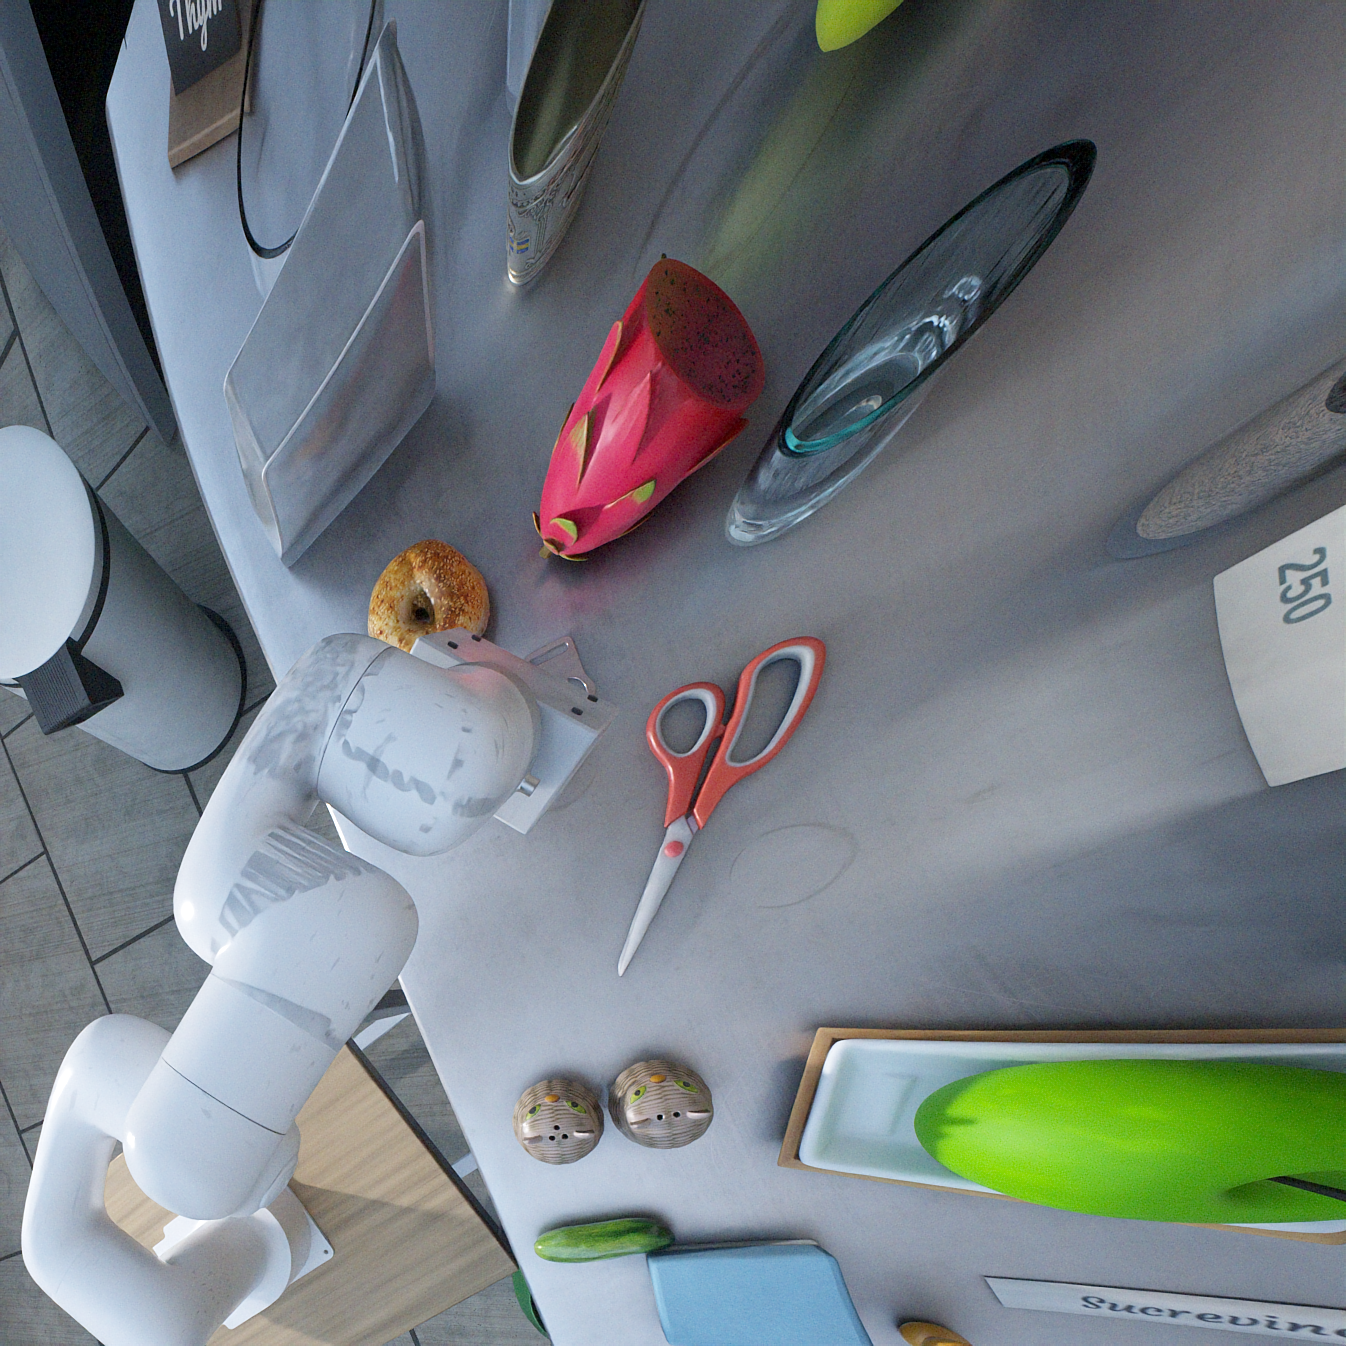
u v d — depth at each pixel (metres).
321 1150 0.780
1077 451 0.508
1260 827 0.499
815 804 0.536
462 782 0.332
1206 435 0.500
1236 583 0.492
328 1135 0.775
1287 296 0.498
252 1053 0.356
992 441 0.515
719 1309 0.565
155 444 1.615
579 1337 0.643
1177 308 0.504
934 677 0.519
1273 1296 0.520
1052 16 0.520
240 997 0.358
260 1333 0.841
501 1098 0.645
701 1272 0.566
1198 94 0.507
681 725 0.558
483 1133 0.655
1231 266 0.502
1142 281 0.507
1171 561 0.501
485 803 0.344
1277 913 0.500
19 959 1.952
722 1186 0.583
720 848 0.557
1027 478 0.512
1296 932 0.500
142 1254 0.607
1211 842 0.502
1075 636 0.507
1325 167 0.498
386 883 0.354
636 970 0.588
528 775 0.396
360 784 0.354
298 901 0.348
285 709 0.355
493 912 0.628
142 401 1.499
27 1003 1.960
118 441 1.650
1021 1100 0.461
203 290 0.674
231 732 1.611
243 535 0.677
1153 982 0.509
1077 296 0.511
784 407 0.538
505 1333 1.537
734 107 0.553
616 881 0.586
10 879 1.931
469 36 0.600
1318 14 0.502
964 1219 0.540
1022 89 0.521
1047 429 0.511
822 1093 0.513
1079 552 0.507
